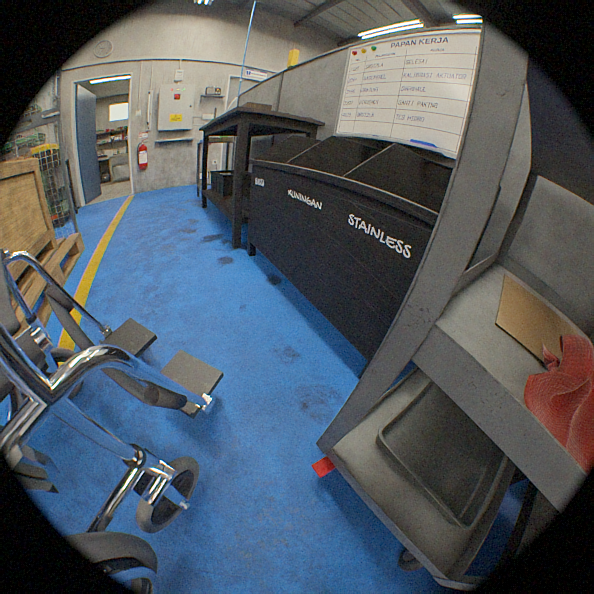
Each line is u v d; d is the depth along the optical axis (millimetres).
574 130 87
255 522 318
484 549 203
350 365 742
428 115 587
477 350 190
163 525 223
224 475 399
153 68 1559
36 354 81
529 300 343
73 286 798
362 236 548
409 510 272
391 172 628
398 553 256
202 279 1020
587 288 303
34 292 514
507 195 485
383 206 466
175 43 1431
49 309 607
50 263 700
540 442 73
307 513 351
